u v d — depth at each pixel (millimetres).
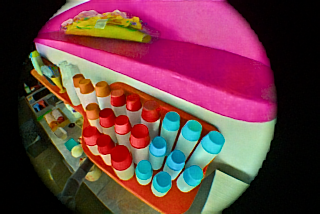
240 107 142
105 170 587
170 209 456
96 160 624
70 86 1211
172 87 190
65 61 1103
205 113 493
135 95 590
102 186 895
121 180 551
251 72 193
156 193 471
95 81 931
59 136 1243
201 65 201
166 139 543
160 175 436
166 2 306
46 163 1828
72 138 1226
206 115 496
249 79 169
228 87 146
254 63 239
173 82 184
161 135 561
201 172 425
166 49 273
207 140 404
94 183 908
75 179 612
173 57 228
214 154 402
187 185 442
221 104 154
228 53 280
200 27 297
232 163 545
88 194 1545
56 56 1197
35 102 1701
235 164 536
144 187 529
